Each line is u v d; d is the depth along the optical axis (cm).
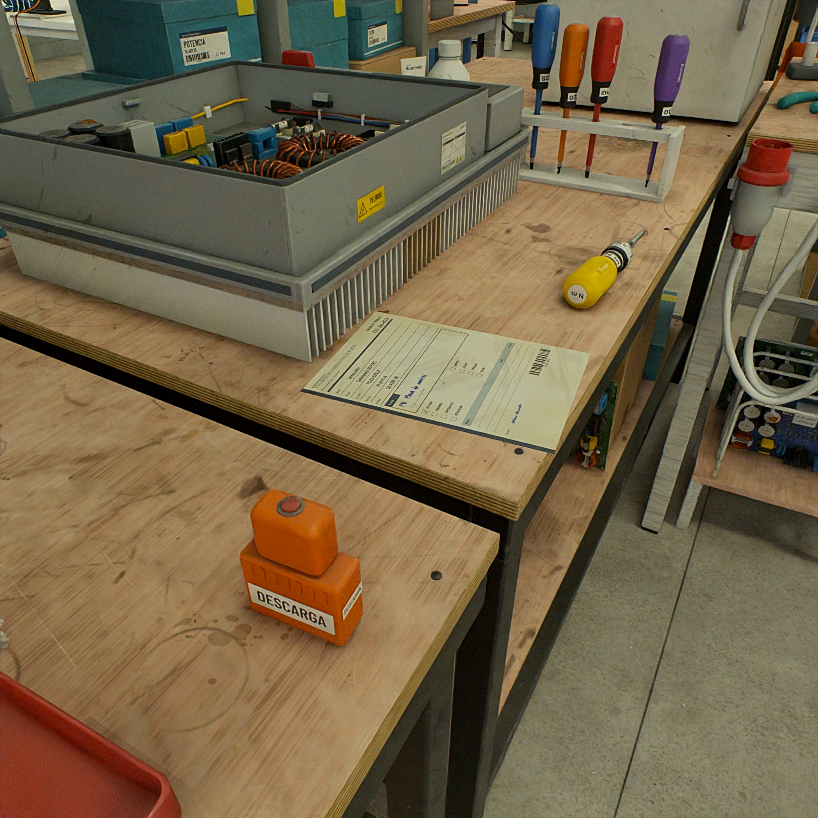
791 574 139.6
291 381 56.0
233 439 49.9
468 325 63.4
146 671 34.7
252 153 73.6
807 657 124.1
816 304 167.3
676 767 108.3
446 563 40.3
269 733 32.0
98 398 54.2
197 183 53.5
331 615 33.8
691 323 183.9
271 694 33.6
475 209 81.8
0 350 60.3
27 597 38.5
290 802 29.5
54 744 31.3
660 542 146.9
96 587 39.0
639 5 116.9
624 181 94.3
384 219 63.8
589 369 57.2
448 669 45.8
